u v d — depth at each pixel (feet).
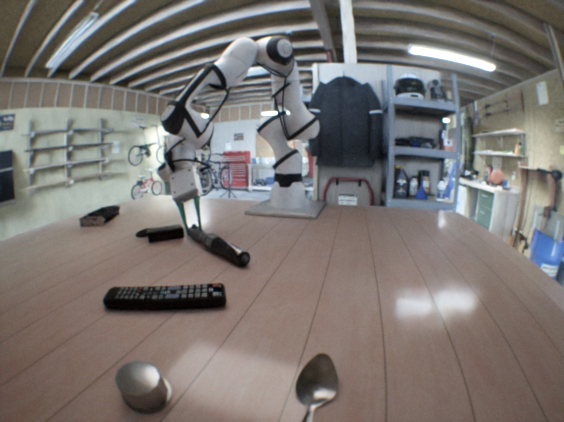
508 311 0.827
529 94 5.263
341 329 0.976
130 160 15.765
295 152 3.159
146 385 0.502
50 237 1.839
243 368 0.750
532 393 0.280
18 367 0.302
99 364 0.593
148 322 0.941
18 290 0.773
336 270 1.566
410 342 0.832
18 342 0.418
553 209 3.856
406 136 5.811
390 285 1.329
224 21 8.266
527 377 0.366
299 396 0.614
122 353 0.701
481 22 5.314
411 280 1.363
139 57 11.464
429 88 5.206
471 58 6.005
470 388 0.487
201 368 0.725
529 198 5.881
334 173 6.552
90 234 2.089
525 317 0.714
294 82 2.781
